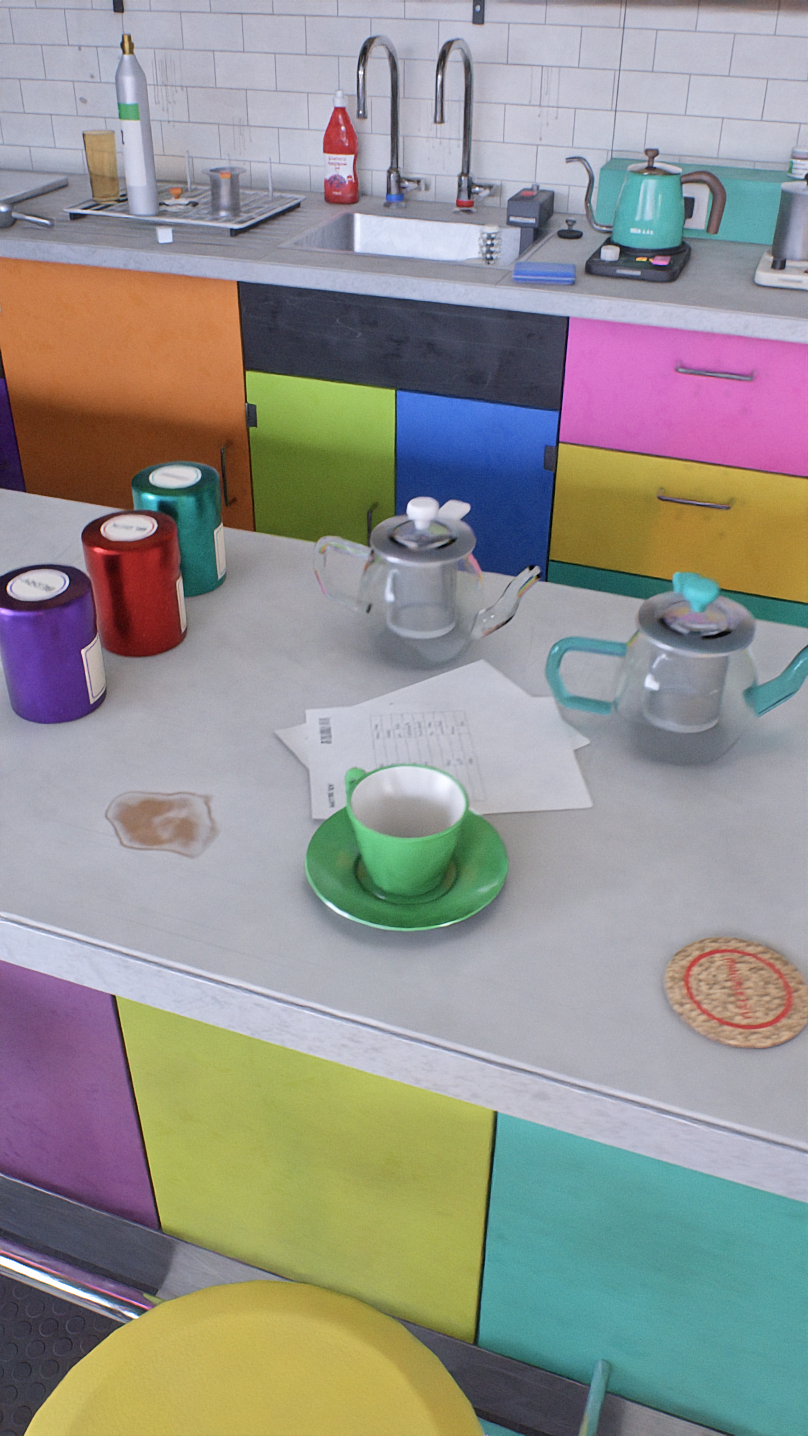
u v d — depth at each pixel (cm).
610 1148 105.3
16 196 258.2
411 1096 111.2
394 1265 129.0
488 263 236.2
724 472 211.7
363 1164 120.3
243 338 230.1
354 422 231.7
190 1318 83.1
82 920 78.8
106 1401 78.2
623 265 209.0
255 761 93.3
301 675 103.4
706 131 235.5
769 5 220.1
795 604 220.6
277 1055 115.0
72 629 93.2
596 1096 68.0
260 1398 78.4
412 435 229.0
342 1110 116.3
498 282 207.6
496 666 104.8
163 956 76.2
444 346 217.0
